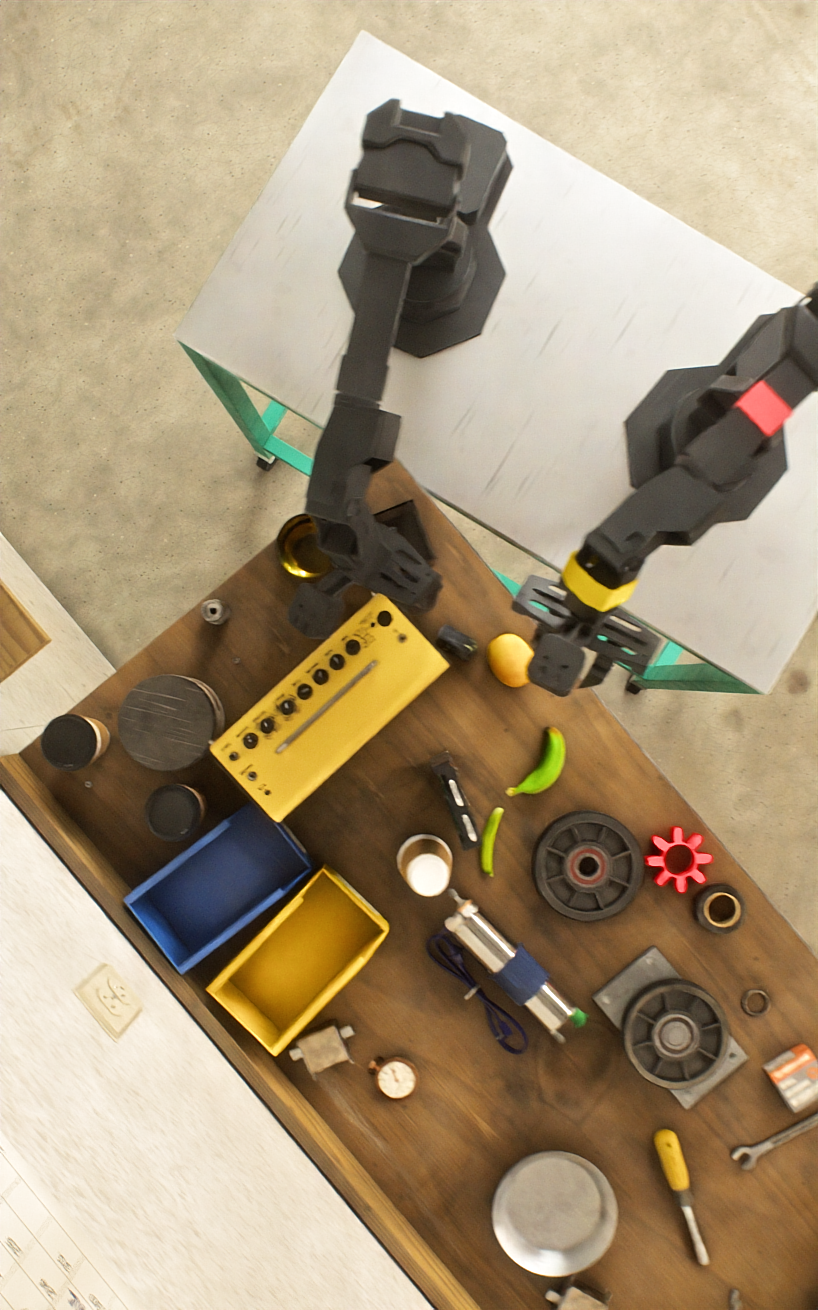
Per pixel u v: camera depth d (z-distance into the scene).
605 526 1.029
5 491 2.300
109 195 2.311
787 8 2.317
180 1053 1.224
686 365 1.457
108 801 1.391
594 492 1.454
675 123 2.313
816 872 2.285
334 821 1.390
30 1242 0.782
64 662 1.992
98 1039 1.086
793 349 1.014
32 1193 0.823
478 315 1.449
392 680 1.265
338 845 1.389
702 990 1.346
